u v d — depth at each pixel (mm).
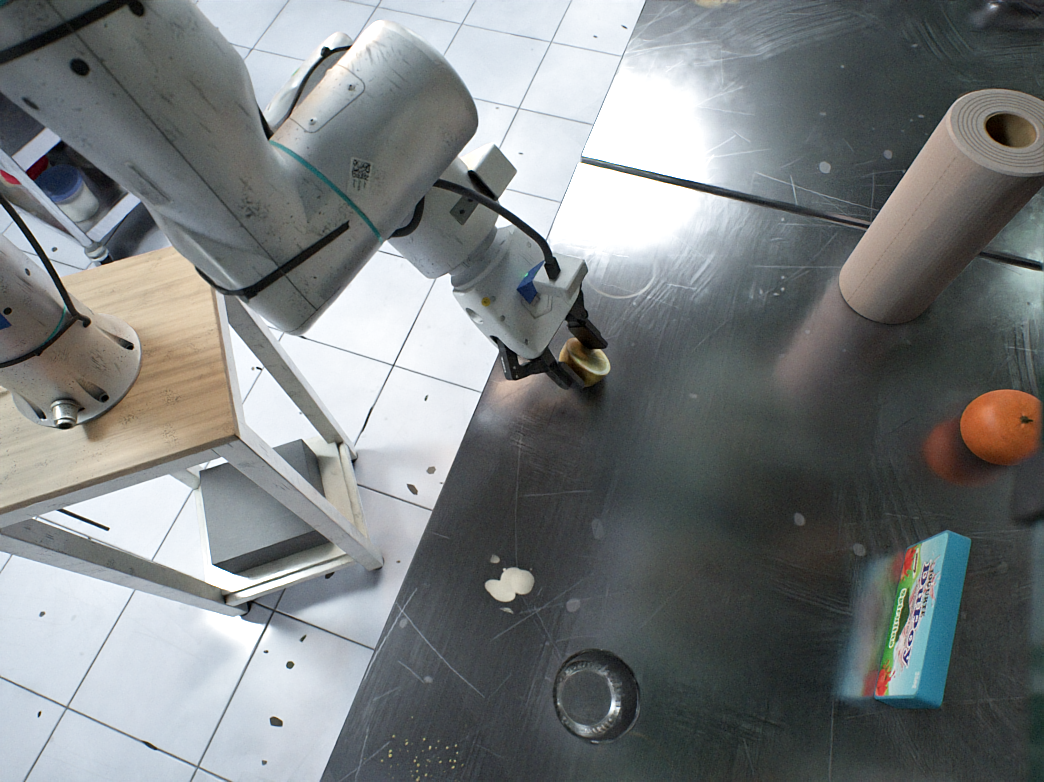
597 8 2330
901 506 664
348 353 1773
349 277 458
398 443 1656
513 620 633
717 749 580
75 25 299
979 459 682
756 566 645
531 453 705
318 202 416
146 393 808
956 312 756
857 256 731
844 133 879
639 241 818
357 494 1470
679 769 575
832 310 764
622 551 657
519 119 2116
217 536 1316
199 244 398
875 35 957
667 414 718
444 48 2274
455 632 631
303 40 2323
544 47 2255
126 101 327
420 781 579
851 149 867
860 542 651
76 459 774
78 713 1422
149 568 1117
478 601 642
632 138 891
